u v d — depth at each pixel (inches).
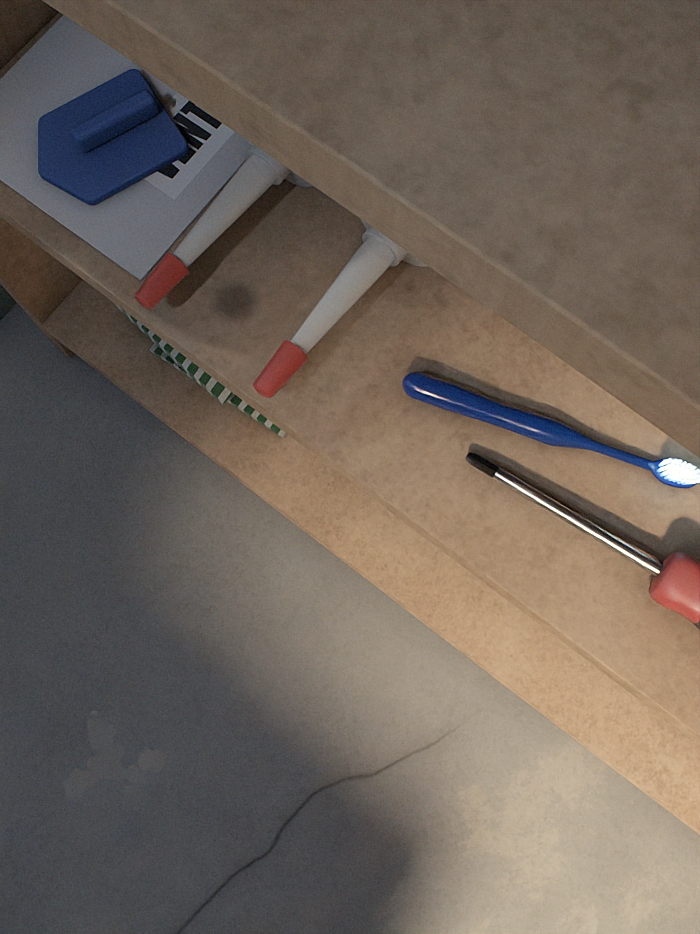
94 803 26.20
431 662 27.22
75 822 26.07
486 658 24.25
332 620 27.50
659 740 23.75
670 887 25.71
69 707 26.84
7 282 23.66
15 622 27.43
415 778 26.42
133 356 26.23
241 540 28.06
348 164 6.54
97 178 17.55
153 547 28.00
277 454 25.56
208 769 26.45
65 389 29.20
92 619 27.46
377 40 6.78
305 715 26.83
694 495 16.41
